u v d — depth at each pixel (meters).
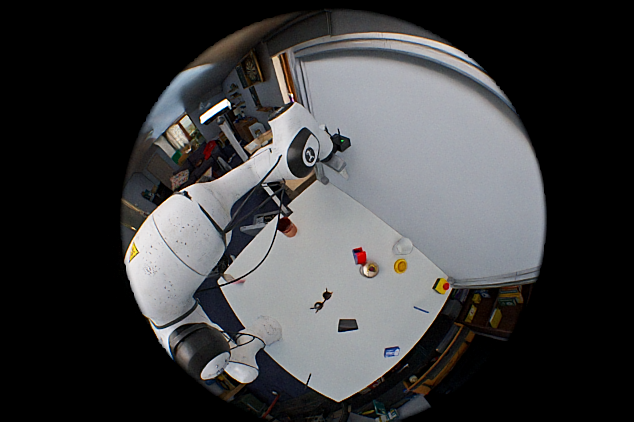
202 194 0.095
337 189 0.791
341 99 0.296
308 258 0.635
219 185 0.165
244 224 1.695
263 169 0.242
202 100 1.462
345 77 0.218
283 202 1.793
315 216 0.726
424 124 0.204
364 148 0.413
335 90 0.275
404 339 0.415
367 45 0.092
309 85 0.300
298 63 0.205
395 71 0.137
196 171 1.934
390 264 0.594
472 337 0.377
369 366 0.365
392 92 0.190
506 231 0.147
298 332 0.476
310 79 0.274
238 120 2.165
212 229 0.099
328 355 0.415
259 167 0.243
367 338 0.446
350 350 0.423
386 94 0.204
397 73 0.139
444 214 0.340
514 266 0.128
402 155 0.325
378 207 0.633
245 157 0.342
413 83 0.139
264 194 1.887
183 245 0.066
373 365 0.365
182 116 1.576
